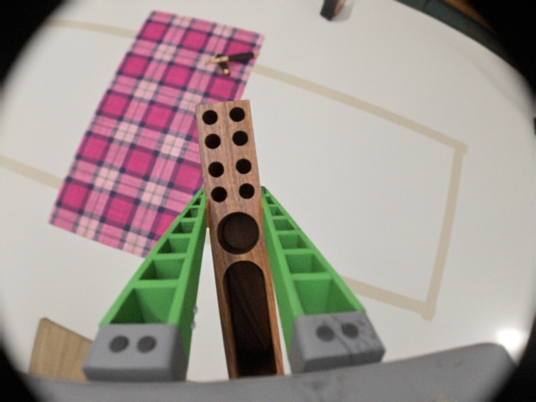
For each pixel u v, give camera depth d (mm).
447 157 521
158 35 525
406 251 483
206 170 143
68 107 489
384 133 519
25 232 445
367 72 541
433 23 583
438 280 477
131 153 480
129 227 458
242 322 181
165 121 494
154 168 478
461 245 492
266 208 130
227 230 183
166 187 474
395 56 554
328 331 62
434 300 471
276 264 94
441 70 558
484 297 478
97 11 532
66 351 402
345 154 506
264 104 513
